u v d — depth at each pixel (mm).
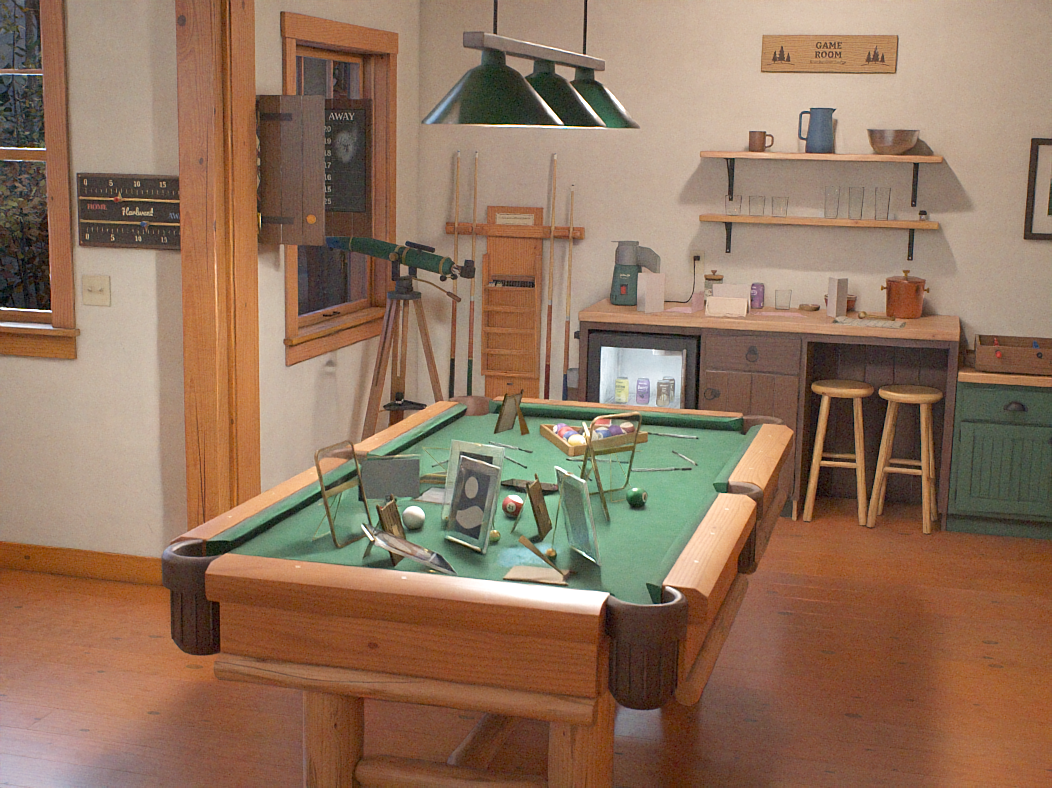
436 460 4400
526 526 3688
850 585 5810
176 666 4799
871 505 6652
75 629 5129
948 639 5206
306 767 3565
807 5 6895
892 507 7047
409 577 3094
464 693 3051
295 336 6165
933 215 6900
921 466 7087
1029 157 6745
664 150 7186
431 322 7659
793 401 6639
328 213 5968
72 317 5528
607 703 3356
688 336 6788
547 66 3862
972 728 4425
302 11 6067
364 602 3062
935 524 6753
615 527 3695
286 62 5910
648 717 4459
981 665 4956
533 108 3377
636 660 2977
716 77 7062
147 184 5353
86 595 5500
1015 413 6389
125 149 5375
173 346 5456
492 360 7583
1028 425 6398
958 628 5325
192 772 4018
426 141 7503
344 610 3078
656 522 3750
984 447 6454
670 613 2950
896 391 6595
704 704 4569
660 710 4515
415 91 7417
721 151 6865
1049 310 6832
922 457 6563
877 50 6826
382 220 7139
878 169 6932
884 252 6988
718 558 3303
